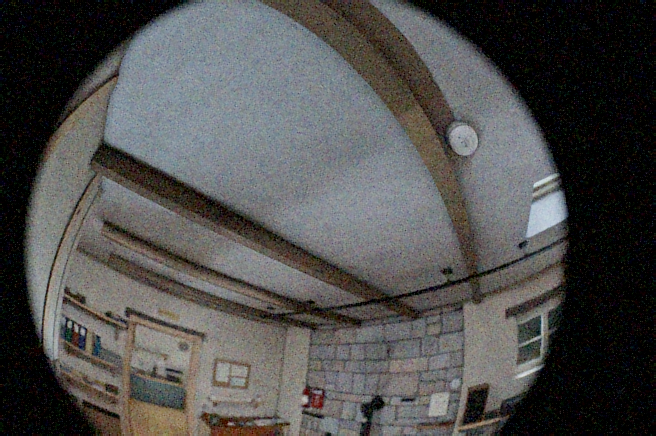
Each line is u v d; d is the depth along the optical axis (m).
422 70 0.304
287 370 3.333
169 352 4.572
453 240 0.912
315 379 2.865
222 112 0.492
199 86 0.407
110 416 1.204
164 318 2.433
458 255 1.034
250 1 0.189
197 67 0.351
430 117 0.420
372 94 0.410
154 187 0.684
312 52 0.329
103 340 1.691
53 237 0.362
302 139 0.571
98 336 1.606
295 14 0.194
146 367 3.953
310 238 1.055
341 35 0.230
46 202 0.254
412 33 0.217
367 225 0.910
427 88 0.346
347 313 2.462
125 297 2.117
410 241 0.977
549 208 0.562
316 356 3.061
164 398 3.572
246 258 1.338
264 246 0.987
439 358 1.775
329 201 0.804
